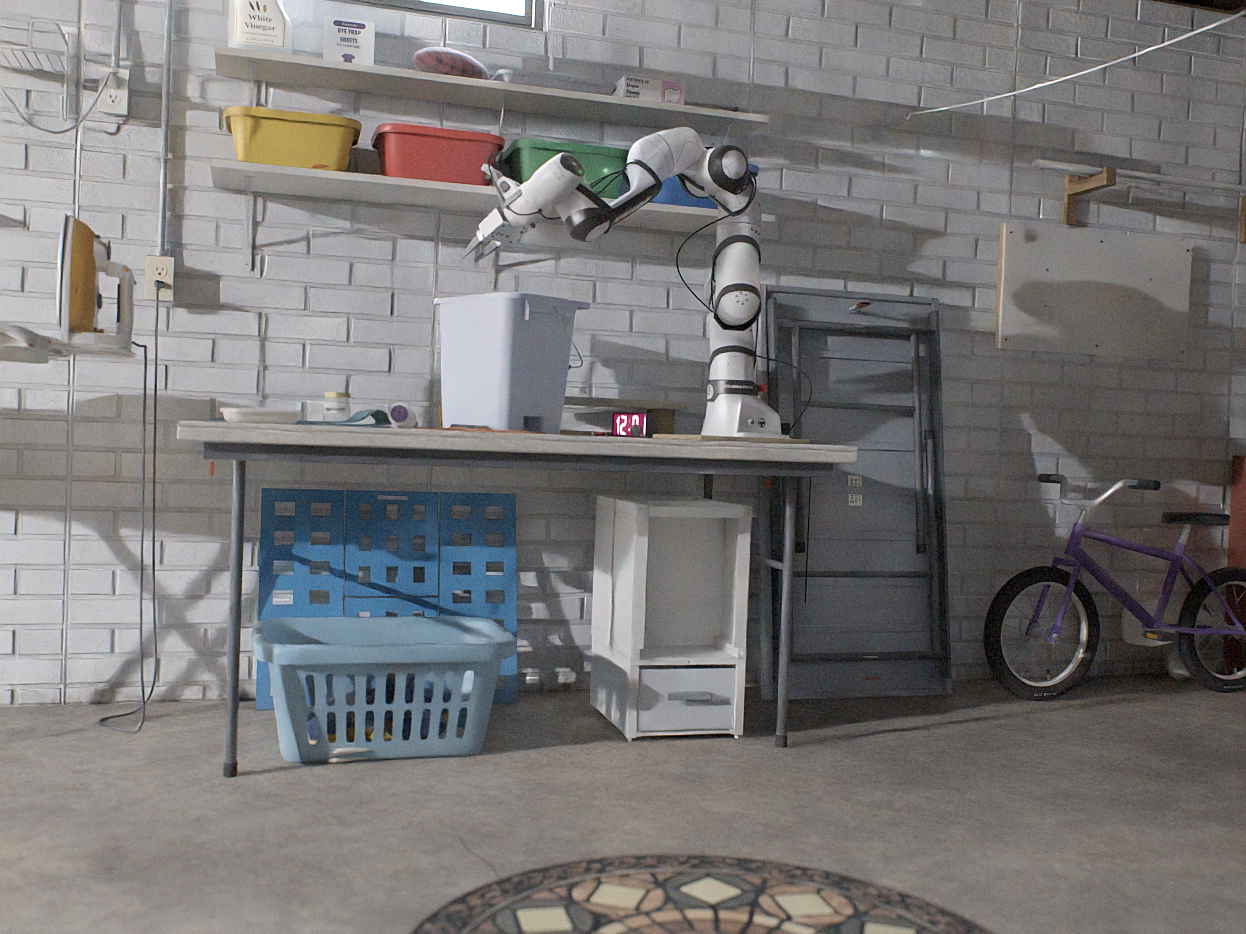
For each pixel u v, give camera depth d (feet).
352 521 10.664
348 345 10.685
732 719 9.796
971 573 12.667
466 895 6.229
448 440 8.398
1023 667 12.899
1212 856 7.342
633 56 11.361
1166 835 7.719
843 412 11.847
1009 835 7.598
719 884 6.500
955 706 11.387
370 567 10.649
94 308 8.630
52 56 9.880
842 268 12.092
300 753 8.570
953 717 10.912
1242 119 13.512
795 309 11.809
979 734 10.292
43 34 9.854
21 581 9.948
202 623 10.399
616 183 10.544
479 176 10.189
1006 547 12.801
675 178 10.672
